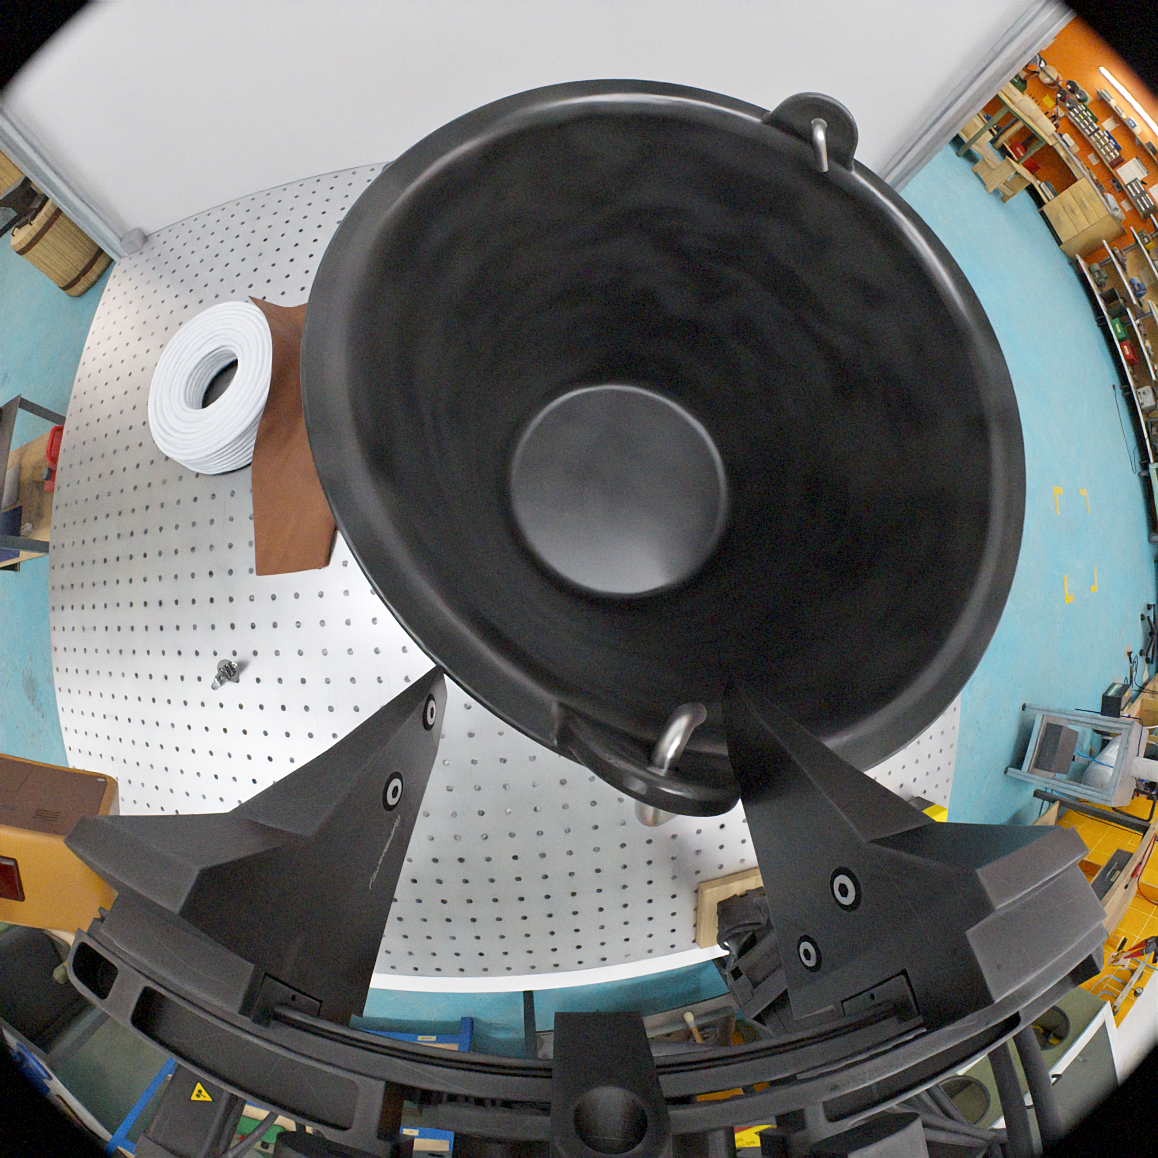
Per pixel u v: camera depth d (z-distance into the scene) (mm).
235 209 353
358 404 113
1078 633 1587
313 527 340
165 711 317
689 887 370
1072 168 1386
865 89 245
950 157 1861
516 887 351
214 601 334
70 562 305
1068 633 1564
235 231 352
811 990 52
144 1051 561
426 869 343
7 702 877
